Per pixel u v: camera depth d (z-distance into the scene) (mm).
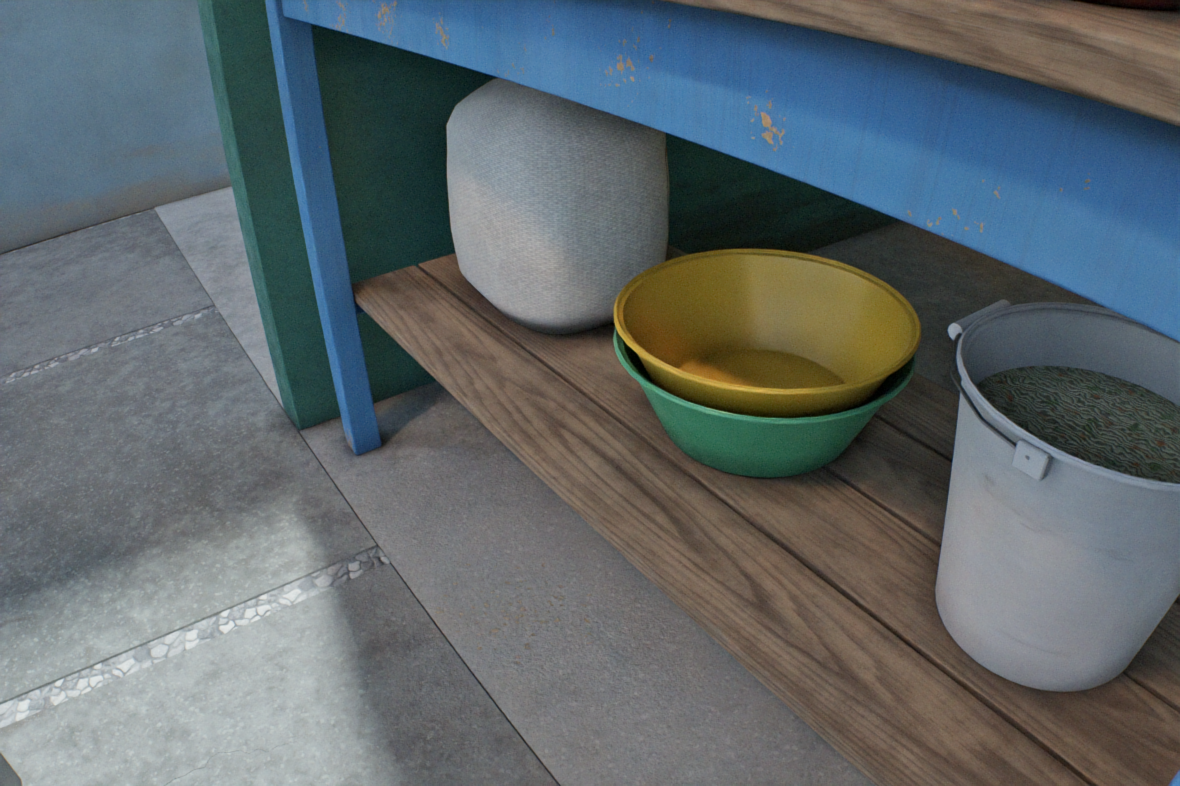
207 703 1058
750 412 870
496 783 970
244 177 1306
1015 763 636
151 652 1131
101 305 2066
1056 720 667
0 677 1073
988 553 662
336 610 1203
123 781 950
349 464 1490
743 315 1113
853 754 661
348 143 1383
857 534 876
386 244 1511
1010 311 733
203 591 1231
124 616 1183
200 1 1198
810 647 754
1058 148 324
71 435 1578
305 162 1218
